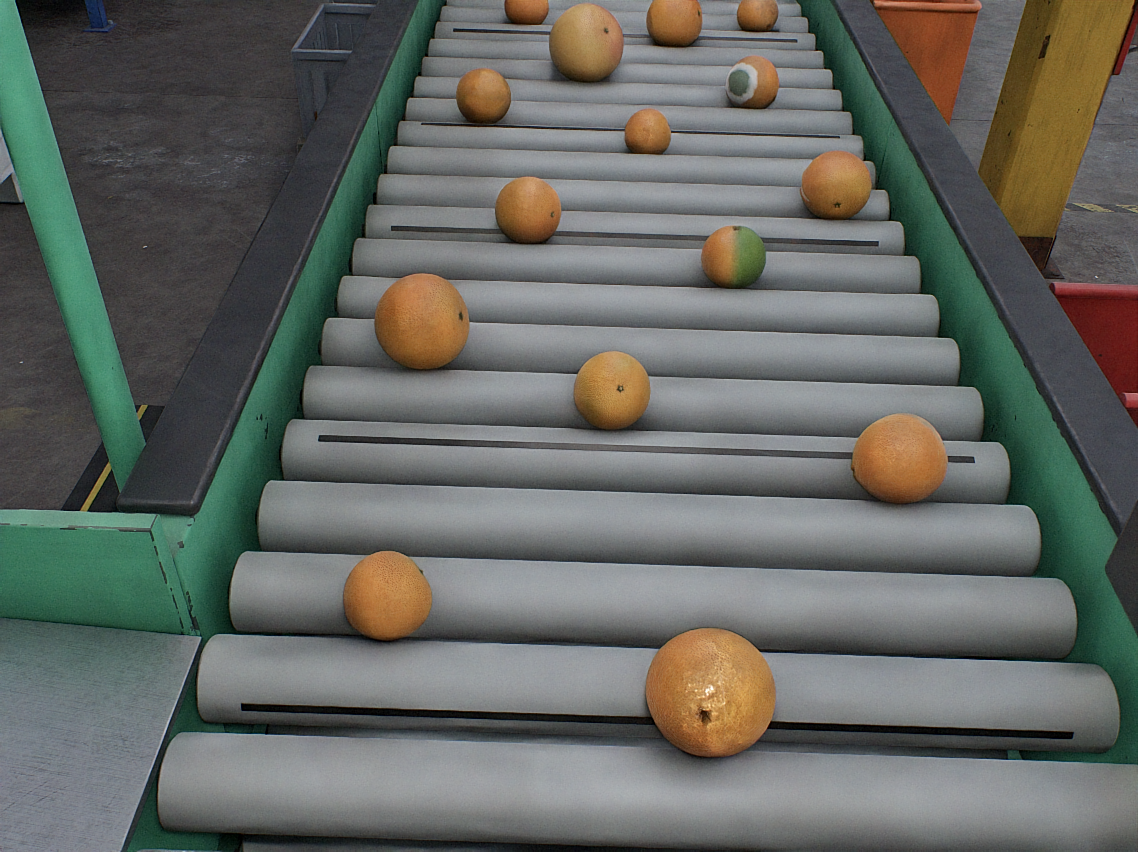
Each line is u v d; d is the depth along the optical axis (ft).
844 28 5.247
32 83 1.994
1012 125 8.909
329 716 2.346
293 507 2.749
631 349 3.362
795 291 3.626
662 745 2.904
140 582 2.295
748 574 2.589
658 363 3.361
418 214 3.997
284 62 13.210
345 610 2.402
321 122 4.078
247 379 2.786
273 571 2.558
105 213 10.053
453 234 3.985
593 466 2.946
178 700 2.262
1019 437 3.027
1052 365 2.919
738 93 4.836
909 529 2.741
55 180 2.105
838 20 5.378
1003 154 9.080
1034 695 2.333
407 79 5.157
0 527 2.200
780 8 6.058
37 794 2.056
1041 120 8.734
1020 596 2.551
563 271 3.775
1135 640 2.373
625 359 2.981
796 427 3.161
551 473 2.951
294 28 14.187
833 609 2.533
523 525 2.741
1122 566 2.276
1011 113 8.938
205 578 2.528
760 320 3.566
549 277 3.780
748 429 3.167
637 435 2.994
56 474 7.174
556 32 4.959
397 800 2.121
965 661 2.410
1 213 10.005
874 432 2.779
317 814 2.124
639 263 3.776
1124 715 2.409
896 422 2.764
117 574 2.281
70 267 2.210
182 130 11.560
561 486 2.971
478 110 4.617
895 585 2.568
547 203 3.775
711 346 3.367
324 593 2.537
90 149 11.135
